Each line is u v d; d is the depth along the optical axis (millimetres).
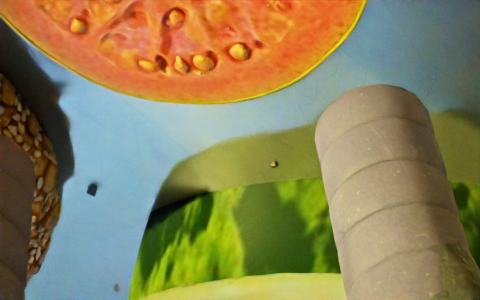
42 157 208
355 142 108
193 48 154
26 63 199
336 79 194
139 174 223
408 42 184
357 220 103
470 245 200
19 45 196
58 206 221
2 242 104
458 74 189
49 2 149
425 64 188
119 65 158
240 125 207
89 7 150
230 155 214
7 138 114
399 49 186
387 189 102
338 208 106
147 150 216
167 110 206
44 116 211
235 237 211
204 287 207
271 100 200
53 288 265
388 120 109
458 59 186
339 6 144
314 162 213
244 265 205
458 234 101
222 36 151
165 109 206
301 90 197
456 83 191
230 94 160
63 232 244
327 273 198
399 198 102
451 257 97
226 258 208
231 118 205
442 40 183
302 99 199
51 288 265
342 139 109
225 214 217
